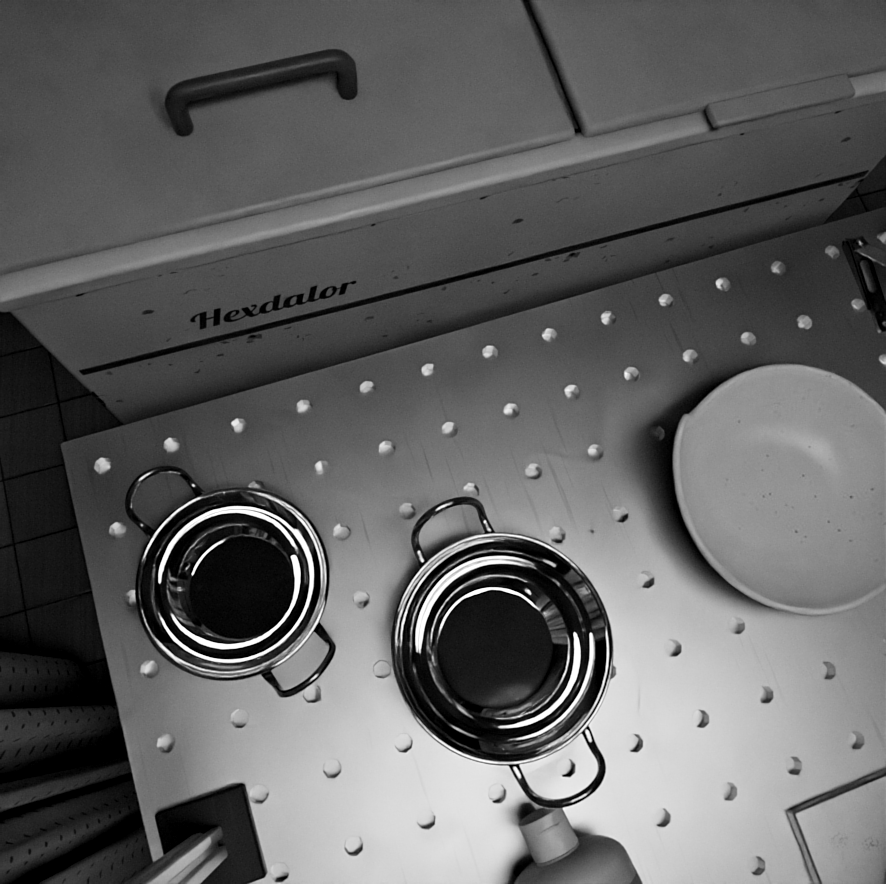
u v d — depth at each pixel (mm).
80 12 641
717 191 764
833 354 703
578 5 660
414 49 645
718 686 621
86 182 599
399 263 710
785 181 787
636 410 680
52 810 797
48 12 640
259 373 840
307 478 651
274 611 620
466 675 614
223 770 589
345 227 625
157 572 604
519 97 637
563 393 682
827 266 727
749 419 665
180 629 603
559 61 645
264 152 613
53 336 655
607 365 691
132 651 609
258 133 617
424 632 614
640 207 748
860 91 668
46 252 582
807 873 587
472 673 615
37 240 584
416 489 653
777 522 650
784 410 665
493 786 606
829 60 657
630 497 659
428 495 652
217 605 620
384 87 634
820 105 666
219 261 625
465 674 614
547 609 628
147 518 637
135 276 605
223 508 621
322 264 673
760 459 664
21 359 1406
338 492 649
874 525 639
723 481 658
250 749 594
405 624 595
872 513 643
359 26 649
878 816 588
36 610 1292
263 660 591
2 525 1327
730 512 651
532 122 631
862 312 716
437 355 686
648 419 679
